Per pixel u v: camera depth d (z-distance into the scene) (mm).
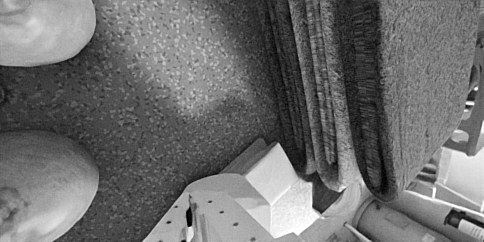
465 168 1718
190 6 171
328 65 153
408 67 141
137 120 174
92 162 139
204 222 85
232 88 210
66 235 170
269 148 227
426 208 2186
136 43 159
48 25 93
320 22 153
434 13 140
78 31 109
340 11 131
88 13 113
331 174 230
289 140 256
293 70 187
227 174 210
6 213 93
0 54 92
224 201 91
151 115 179
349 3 128
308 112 202
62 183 114
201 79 192
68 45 109
